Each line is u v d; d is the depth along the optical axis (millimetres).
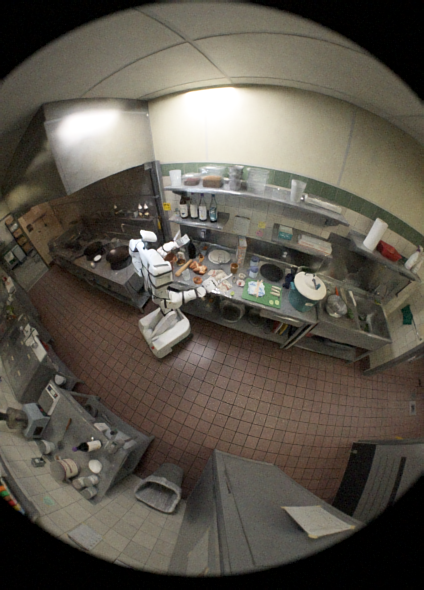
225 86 629
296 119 664
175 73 431
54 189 745
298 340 1847
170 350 1920
